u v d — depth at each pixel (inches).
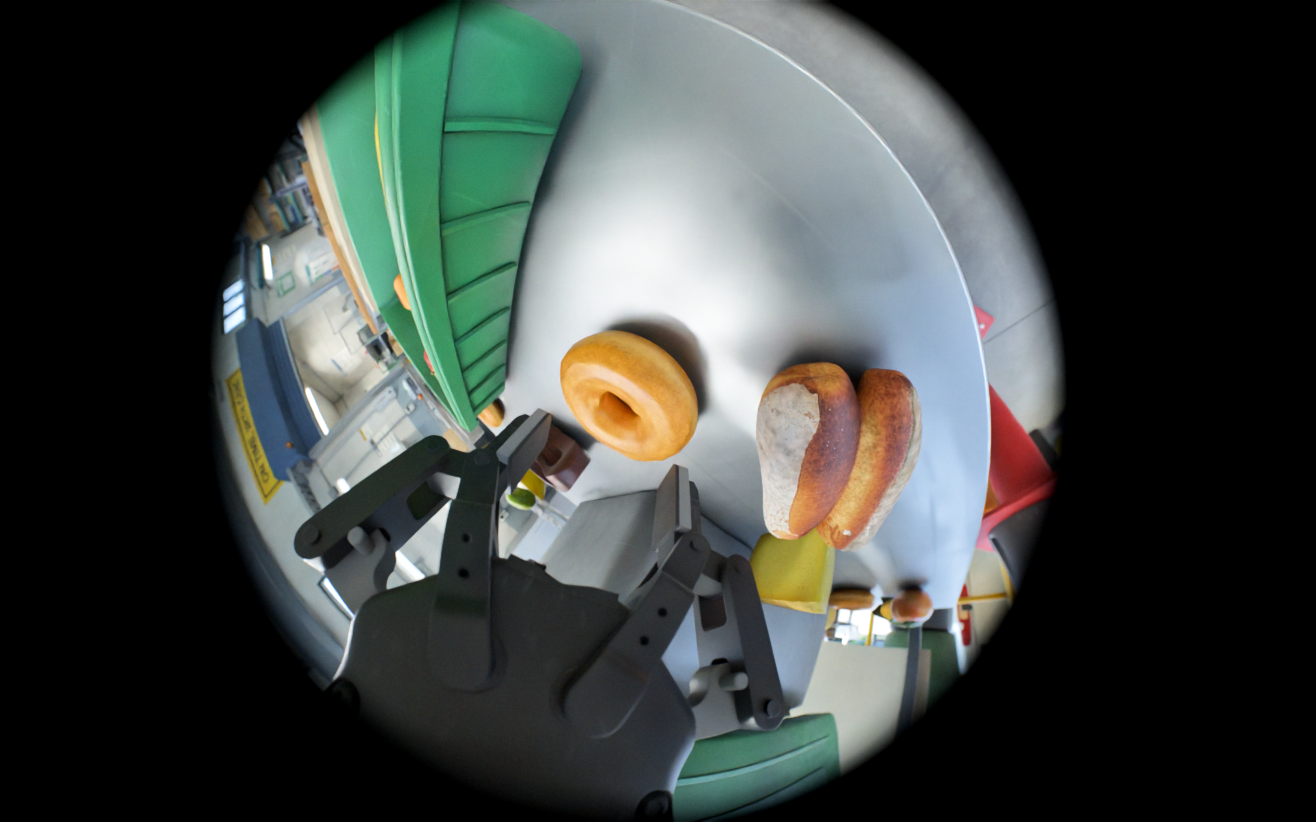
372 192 4.28
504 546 75.40
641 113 2.34
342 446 51.43
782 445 3.43
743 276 3.68
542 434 4.08
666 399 4.83
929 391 2.50
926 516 3.66
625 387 4.98
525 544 58.36
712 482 8.37
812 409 2.94
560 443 10.54
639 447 6.36
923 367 2.42
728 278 3.85
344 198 3.30
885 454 2.56
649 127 2.50
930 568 4.40
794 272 3.14
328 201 3.42
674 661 6.36
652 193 3.39
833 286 2.88
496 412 14.83
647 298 4.98
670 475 4.25
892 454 2.47
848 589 9.40
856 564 7.29
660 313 5.08
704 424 6.62
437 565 57.51
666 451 5.89
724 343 4.76
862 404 2.91
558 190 4.01
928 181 8.12
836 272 2.71
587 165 3.39
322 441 44.00
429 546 59.28
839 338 3.31
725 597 2.22
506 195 3.25
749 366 4.78
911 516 4.06
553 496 71.66
